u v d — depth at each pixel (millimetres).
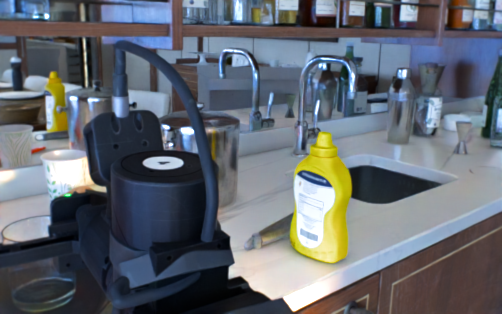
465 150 1463
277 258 780
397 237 870
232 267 748
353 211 987
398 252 847
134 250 278
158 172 284
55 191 901
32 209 957
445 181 1274
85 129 346
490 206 1055
